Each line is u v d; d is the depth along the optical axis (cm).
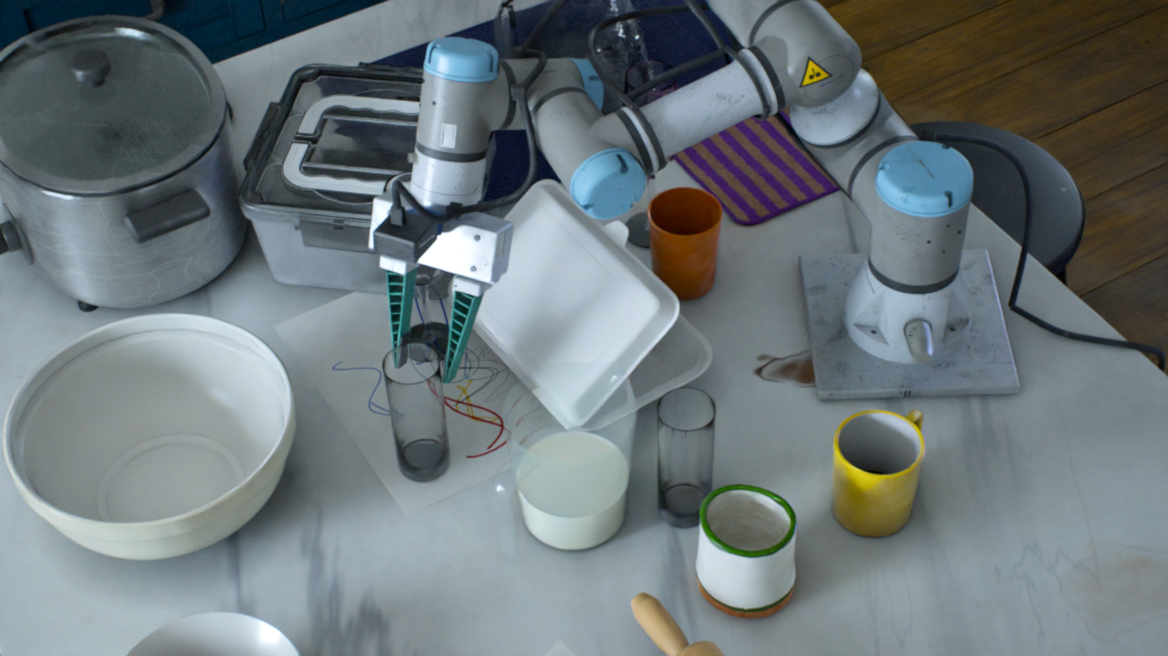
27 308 203.1
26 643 173.5
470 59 165.1
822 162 192.5
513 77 168.9
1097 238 338.7
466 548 179.9
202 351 186.1
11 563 179.8
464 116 167.0
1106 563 177.1
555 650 171.7
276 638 166.7
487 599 175.8
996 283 202.5
